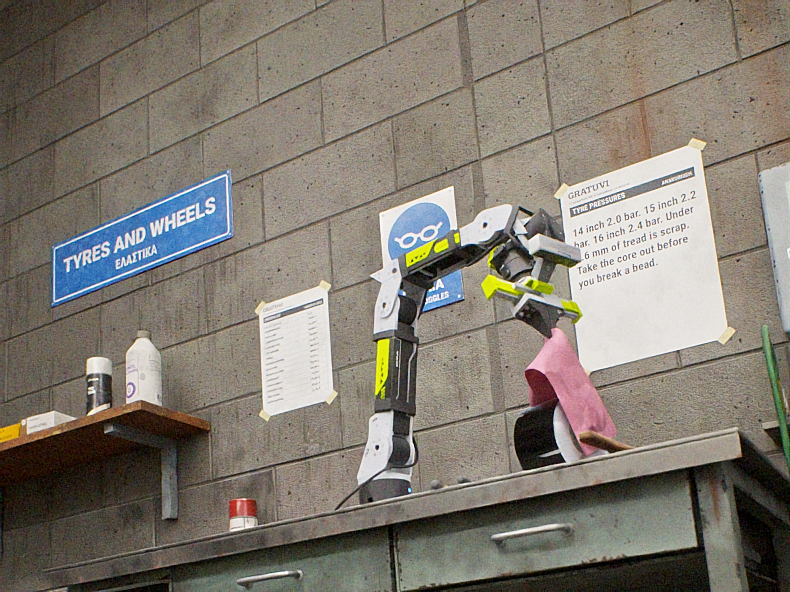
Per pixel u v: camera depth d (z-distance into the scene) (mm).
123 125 2874
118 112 2894
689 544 1284
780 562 1697
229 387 2505
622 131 2054
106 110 2925
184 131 2736
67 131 3003
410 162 2322
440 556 1469
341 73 2474
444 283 2216
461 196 2234
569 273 2063
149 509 2581
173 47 2815
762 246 1870
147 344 2487
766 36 1927
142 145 2817
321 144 2472
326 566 1572
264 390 2441
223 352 2534
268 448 2408
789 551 1692
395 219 2313
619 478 1309
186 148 2723
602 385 1990
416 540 1495
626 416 1954
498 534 1389
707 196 1938
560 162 2117
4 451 2555
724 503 1269
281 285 2468
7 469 2720
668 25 2038
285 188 2512
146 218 2755
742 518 1629
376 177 2367
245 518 2252
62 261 2914
